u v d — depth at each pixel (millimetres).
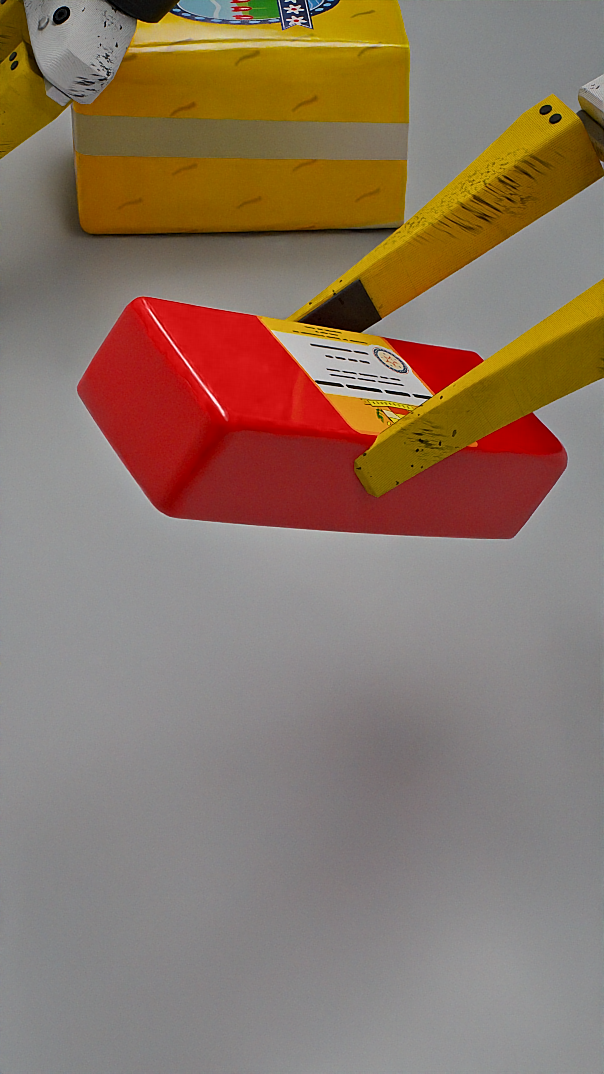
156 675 871
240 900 786
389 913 782
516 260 1092
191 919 780
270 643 885
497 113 1199
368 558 925
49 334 1042
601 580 915
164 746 842
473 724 853
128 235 1106
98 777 830
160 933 775
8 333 1043
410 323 1051
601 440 985
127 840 807
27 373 1019
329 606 902
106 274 1080
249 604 903
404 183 1086
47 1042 740
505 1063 735
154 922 778
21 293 1067
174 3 979
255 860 800
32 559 922
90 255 1092
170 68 1045
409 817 816
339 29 1059
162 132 1060
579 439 986
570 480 964
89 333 1043
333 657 880
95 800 821
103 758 837
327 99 1056
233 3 1077
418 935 775
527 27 1272
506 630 892
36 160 1159
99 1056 736
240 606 902
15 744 843
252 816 816
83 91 960
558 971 764
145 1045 739
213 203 1087
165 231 1100
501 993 756
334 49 1050
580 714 857
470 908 784
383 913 782
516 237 1108
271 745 843
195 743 844
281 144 1067
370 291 777
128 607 901
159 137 1061
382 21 1065
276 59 1048
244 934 775
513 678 872
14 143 995
